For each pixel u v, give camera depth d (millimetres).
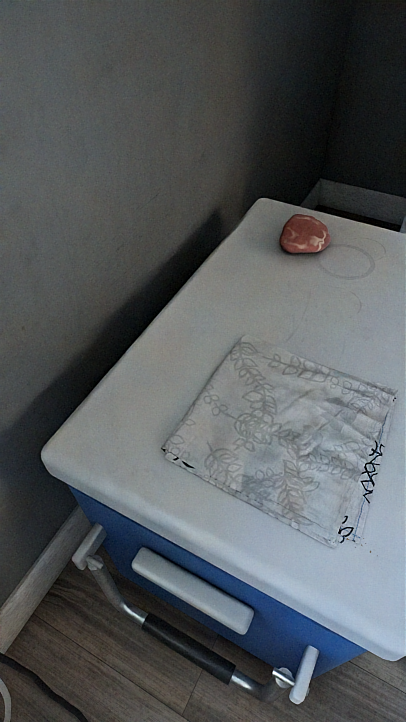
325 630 411
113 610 747
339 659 472
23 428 570
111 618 739
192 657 632
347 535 410
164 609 747
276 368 536
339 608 376
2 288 458
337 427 482
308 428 482
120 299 665
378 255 685
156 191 648
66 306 560
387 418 491
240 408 499
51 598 760
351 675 686
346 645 415
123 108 524
